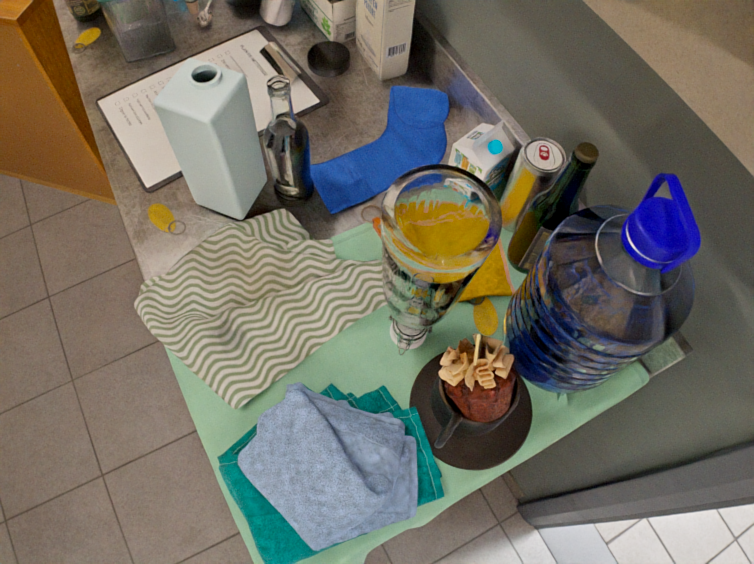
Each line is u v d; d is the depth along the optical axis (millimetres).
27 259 1709
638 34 505
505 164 751
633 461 845
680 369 657
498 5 679
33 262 1705
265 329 686
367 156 814
